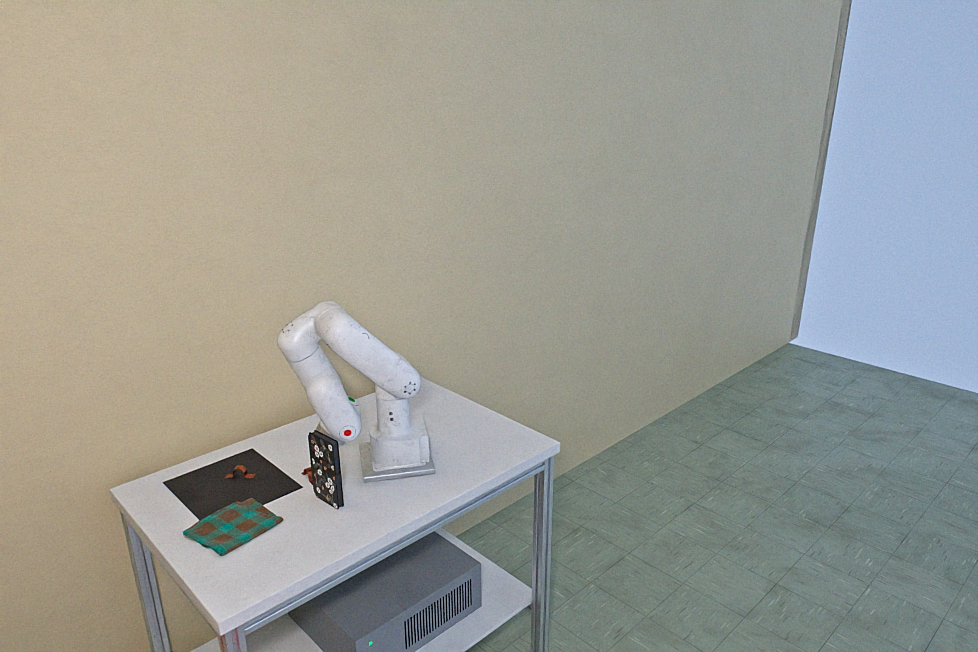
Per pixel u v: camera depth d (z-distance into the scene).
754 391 3.916
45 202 1.483
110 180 1.559
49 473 1.623
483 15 2.172
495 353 2.606
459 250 2.349
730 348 4.011
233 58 1.679
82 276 1.568
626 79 2.741
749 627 2.267
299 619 1.949
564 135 2.571
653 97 2.894
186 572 1.393
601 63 2.614
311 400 1.565
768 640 2.216
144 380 1.723
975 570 2.521
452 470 1.743
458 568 1.962
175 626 1.954
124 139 1.558
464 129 2.233
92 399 1.649
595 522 2.792
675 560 2.576
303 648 1.891
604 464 3.200
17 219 1.456
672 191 3.173
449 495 1.641
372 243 2.095
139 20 1.521
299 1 1.756
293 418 2.054
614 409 3.294
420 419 1.806
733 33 3.199
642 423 3.514
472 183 2.314
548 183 2.575
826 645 2.196
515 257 2.551
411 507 1.597
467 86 2.198
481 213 2.377
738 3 3.165
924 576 2.492
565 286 2.799
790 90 3.732
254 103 1.741
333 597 1.856
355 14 1.871
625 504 2.907
